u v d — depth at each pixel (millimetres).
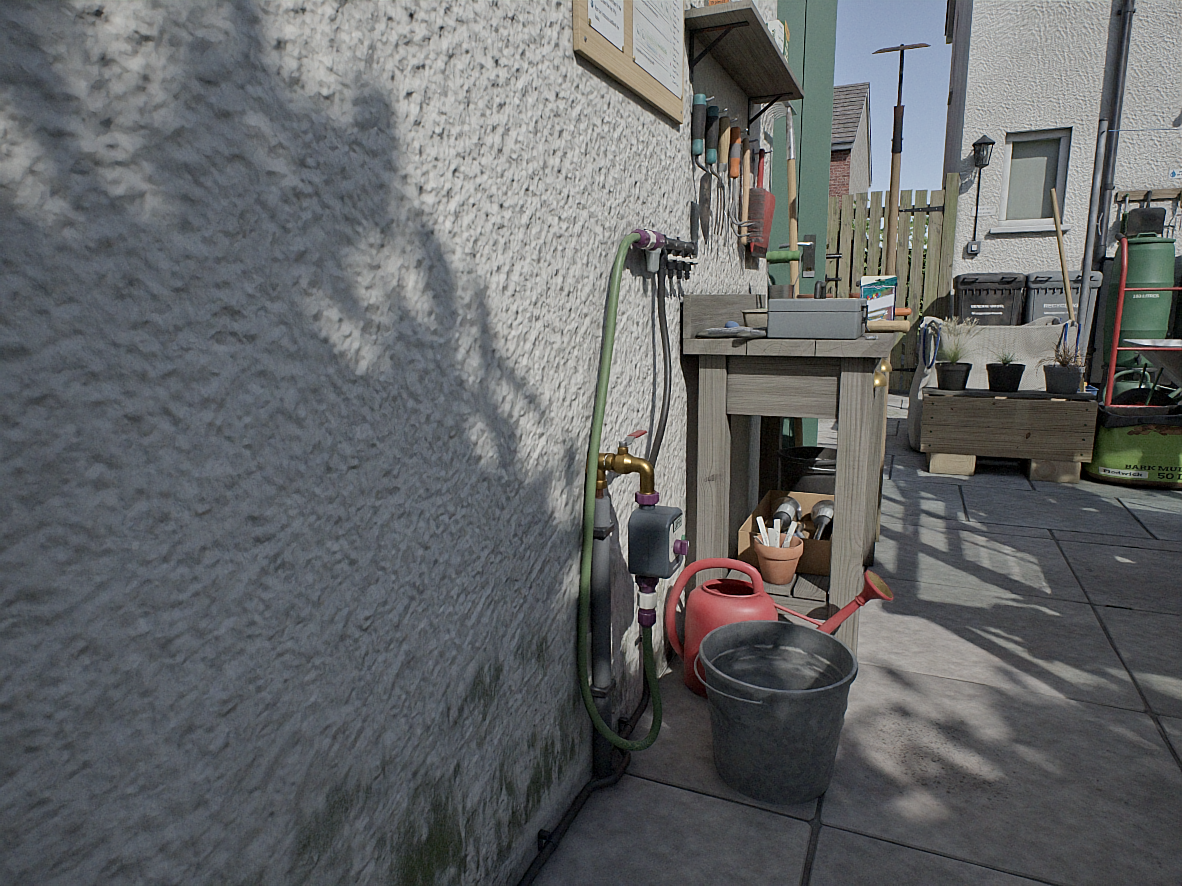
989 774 1361
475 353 914
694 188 1734
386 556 781
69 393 476
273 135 611
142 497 527
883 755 1421
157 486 537
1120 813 1254
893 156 2158
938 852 1175
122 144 497
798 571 1820
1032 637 1898
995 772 1366
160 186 524
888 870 1136
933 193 6135
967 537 2682
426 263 812
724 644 1454
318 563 690
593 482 1230
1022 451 3489
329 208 674
